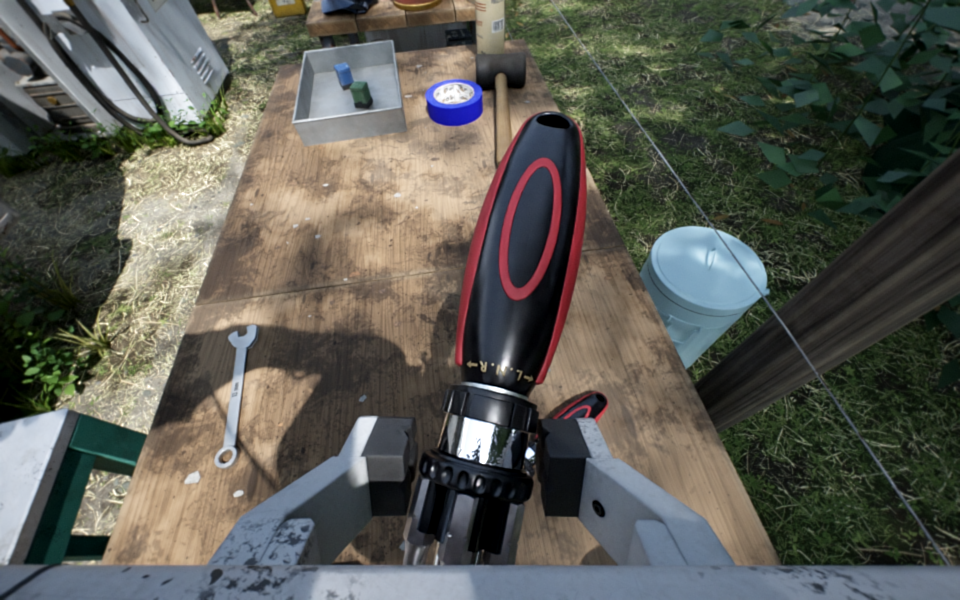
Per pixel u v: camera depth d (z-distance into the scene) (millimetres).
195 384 441
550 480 85
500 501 82
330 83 843
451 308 488
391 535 347
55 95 2095
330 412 416
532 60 875
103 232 1841
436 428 401
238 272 538
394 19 1076
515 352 92
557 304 99
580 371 432
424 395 423
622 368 432
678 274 967
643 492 73
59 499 372
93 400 1342
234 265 546
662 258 1004
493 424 89
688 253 997
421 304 494
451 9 1078
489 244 102
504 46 923
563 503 87
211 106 2412
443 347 456
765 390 496
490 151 679
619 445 384
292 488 72
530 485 87
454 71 859
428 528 81
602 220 569
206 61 2397
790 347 430
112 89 2087
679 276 963
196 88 2268
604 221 568
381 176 650
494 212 106
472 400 87
